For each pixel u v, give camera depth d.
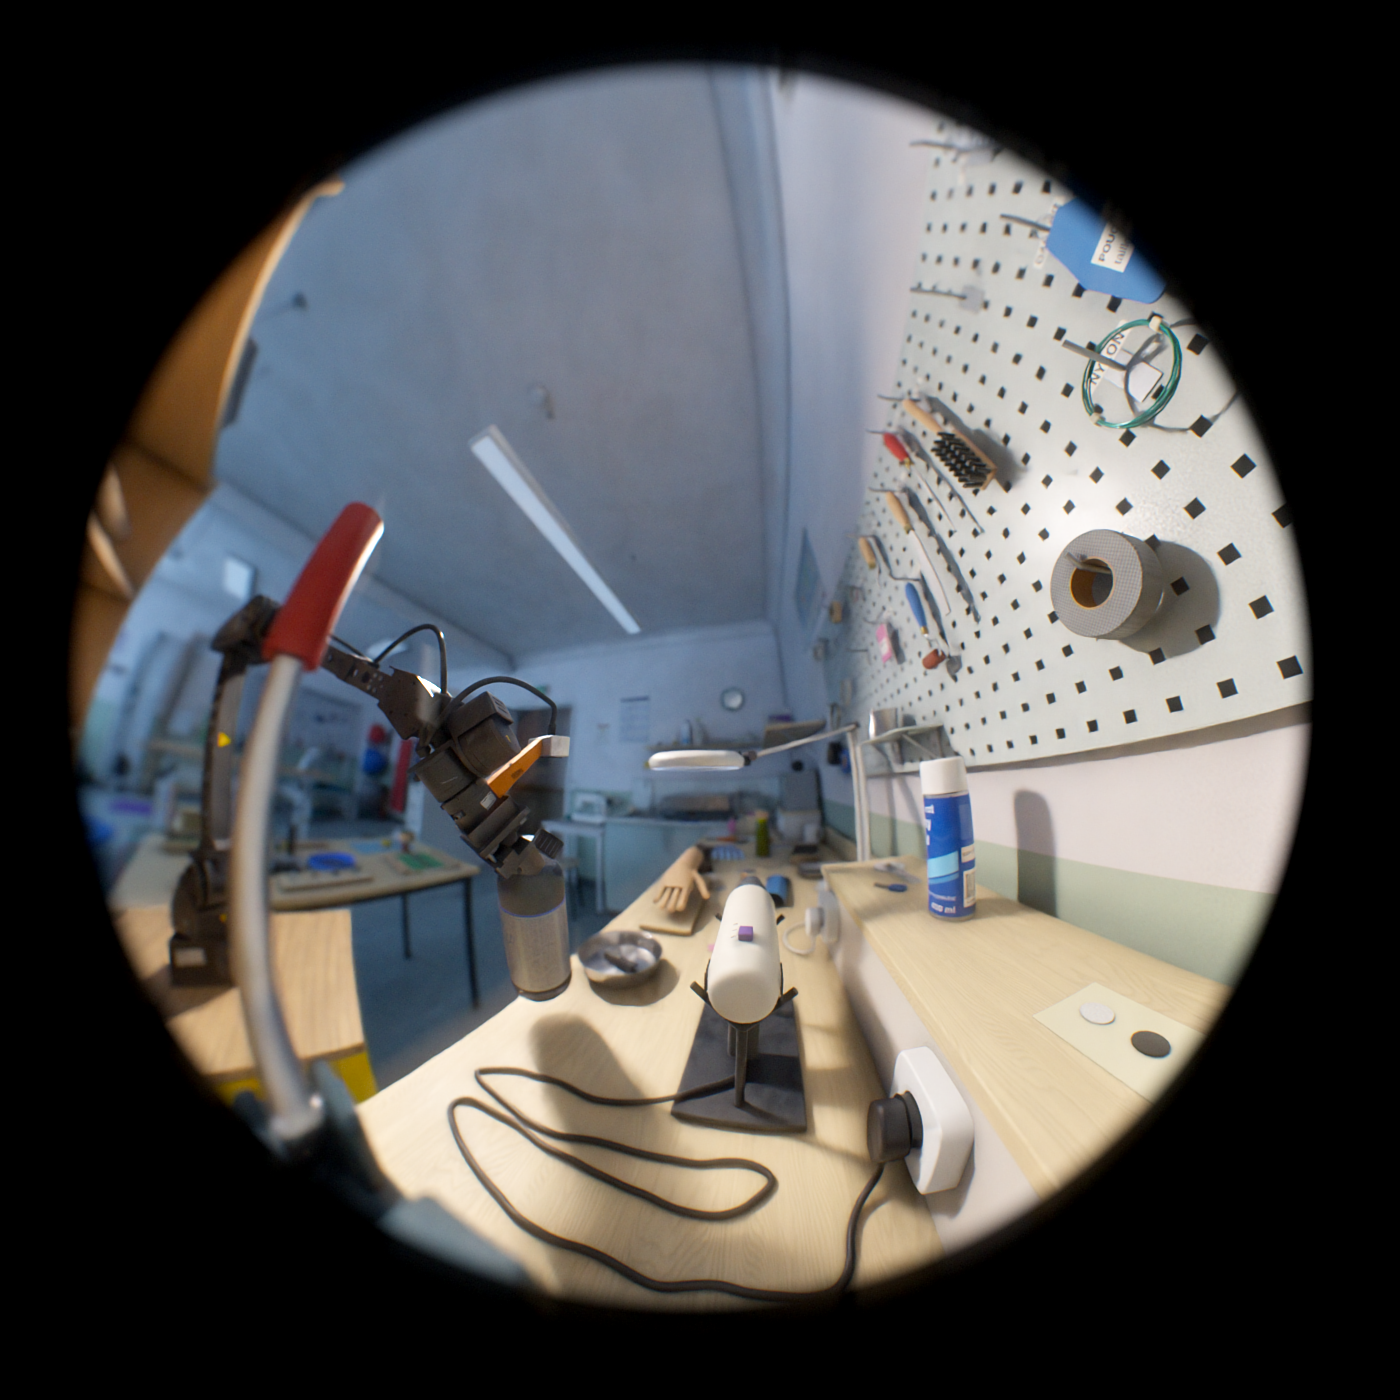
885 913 0.258
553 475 1.336
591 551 1.970
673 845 1.962
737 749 2.667
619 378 0.885
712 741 2.750
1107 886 0.089
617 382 0.902
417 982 0.723
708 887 0.752
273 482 0.675
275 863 0.359
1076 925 0.106
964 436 0.192
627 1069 0.169
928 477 0.302
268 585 1.388
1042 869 0.167
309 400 0.458
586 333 0.682
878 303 0.227
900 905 0.266
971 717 0.303
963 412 0.191
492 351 0.660
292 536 1.019
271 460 0.564
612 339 0.720
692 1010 0.271
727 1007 0.154
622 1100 0.127
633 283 0.522
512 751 0.259
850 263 0.215
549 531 1.101
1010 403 0.129
